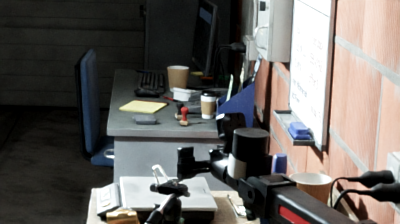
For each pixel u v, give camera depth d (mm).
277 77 3570
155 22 5059
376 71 2107
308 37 2862
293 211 1510
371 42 2151
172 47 5092
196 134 3662
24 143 6410
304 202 1513
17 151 6189
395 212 1921
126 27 7508
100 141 4658
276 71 3593
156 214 1885
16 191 5312
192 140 3681
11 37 7403
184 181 2395
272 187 1571
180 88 4291
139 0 7476
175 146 3680
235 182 1661
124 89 4434
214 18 4308
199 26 4671
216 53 4211
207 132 3665
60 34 7432
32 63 7456
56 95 7520
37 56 7449
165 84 4611
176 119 3840
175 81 4404
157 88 4421
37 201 5151
